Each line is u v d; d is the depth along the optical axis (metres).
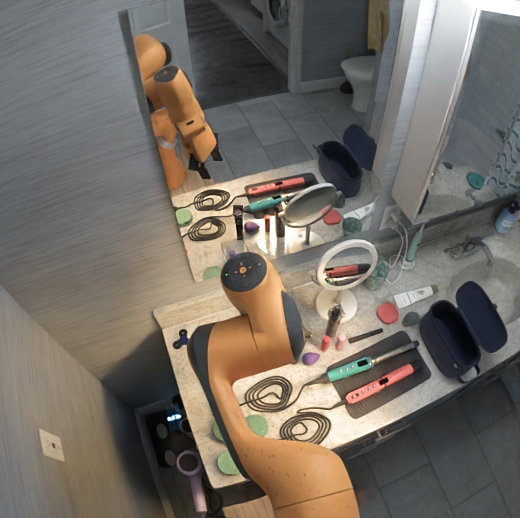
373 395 1.144
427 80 0.802
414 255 1.431
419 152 0.945
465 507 1.589
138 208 0.863
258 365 0.585
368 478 1.737
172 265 1.069
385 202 1.186
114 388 1.580
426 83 0.810
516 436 1.777
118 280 1.034
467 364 1.168
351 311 1.291
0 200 0.682
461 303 1.173
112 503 1.037
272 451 0.484
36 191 0.710
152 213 0.892
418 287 1.354
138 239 0.941
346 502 0.432
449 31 0.659
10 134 0.585
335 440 1.073
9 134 0.584
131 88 0.627
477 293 1.133
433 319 1.159
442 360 1.141
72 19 0.476
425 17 0.678
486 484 1.646
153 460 1.751
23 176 0.668
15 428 0.691
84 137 0.666
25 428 0.737
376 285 1.314
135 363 1.455
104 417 1.355
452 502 1.616
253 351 0.576
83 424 1.116
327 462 0.463
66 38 0.498
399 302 1.319
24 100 0.549
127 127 0.689
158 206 0.882
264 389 1.167
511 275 1.445
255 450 0.493
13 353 0.822
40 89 0.548
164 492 1.669
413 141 0.952
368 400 1.136
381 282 1.300
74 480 0.864
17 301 0.937
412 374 1.175
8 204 0.700
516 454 1.716
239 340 0.580
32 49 0.484
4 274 0.843
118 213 0.851
